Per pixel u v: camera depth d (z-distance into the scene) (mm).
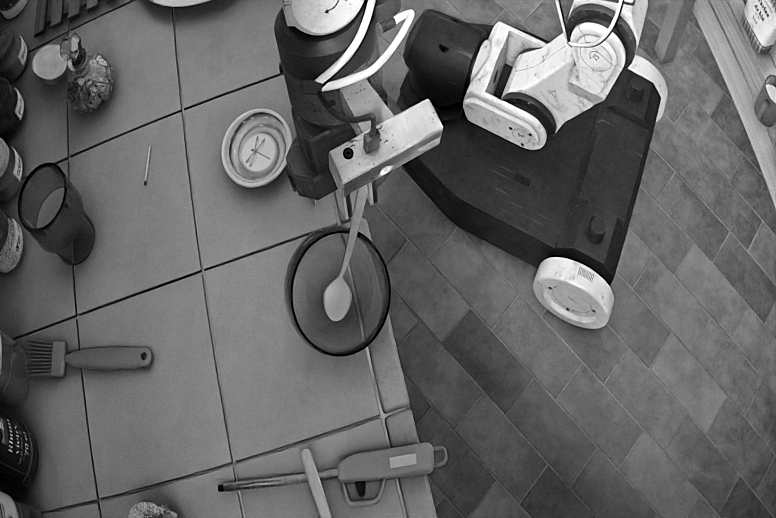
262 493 794
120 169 938
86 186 932
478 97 1569
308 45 561
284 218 902
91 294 881
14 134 971
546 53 1509
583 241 1572
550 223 1636
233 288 875
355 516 783
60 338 863
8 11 1029
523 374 1700
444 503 1612
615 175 1644
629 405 1661
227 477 801
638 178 1646
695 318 1720
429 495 788
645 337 1713
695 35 2001
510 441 1651
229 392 834
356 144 544
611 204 1621
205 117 956
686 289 1748
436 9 2050
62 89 990
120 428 823
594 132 1693
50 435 821
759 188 1829
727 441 1613
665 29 1878
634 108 1677
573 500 1597
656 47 1966
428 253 1809
